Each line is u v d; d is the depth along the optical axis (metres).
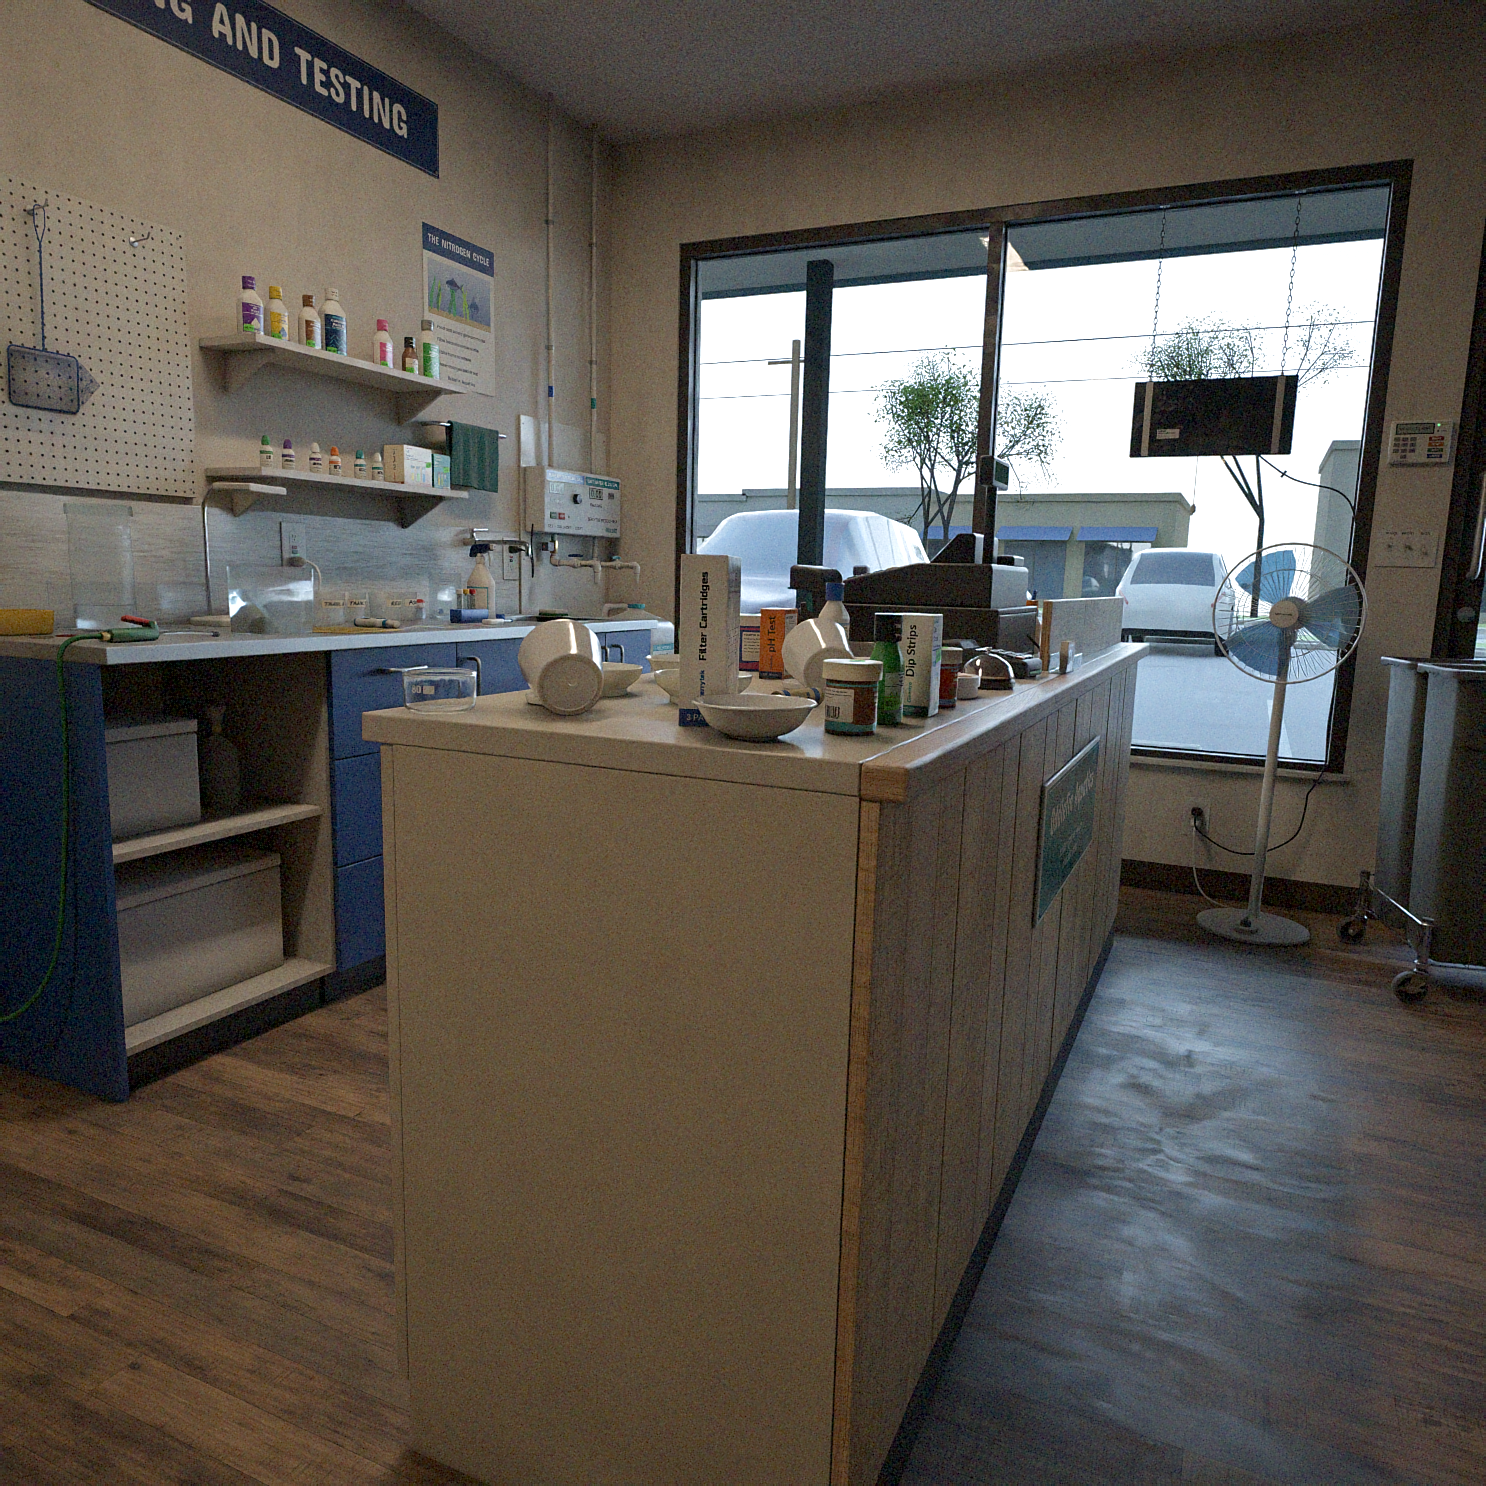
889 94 3.830
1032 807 1.691
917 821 1.078
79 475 2.498
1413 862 2.958
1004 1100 1.691
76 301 2.455
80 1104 2.134
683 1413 1.136
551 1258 1.185
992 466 2.030
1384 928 3.476
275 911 2.565
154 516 2.687
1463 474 3.316
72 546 2.508
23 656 2.085
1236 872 3.727
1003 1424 1.385
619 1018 1.104
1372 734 3.500
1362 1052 2.534
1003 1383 1.456
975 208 3.800
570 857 1.103
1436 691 2.828
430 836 1.178
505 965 1.158
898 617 1.195
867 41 3.457
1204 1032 2.624
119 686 2.637
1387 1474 1.322
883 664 1.192
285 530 3.046
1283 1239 1.795
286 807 2.540
